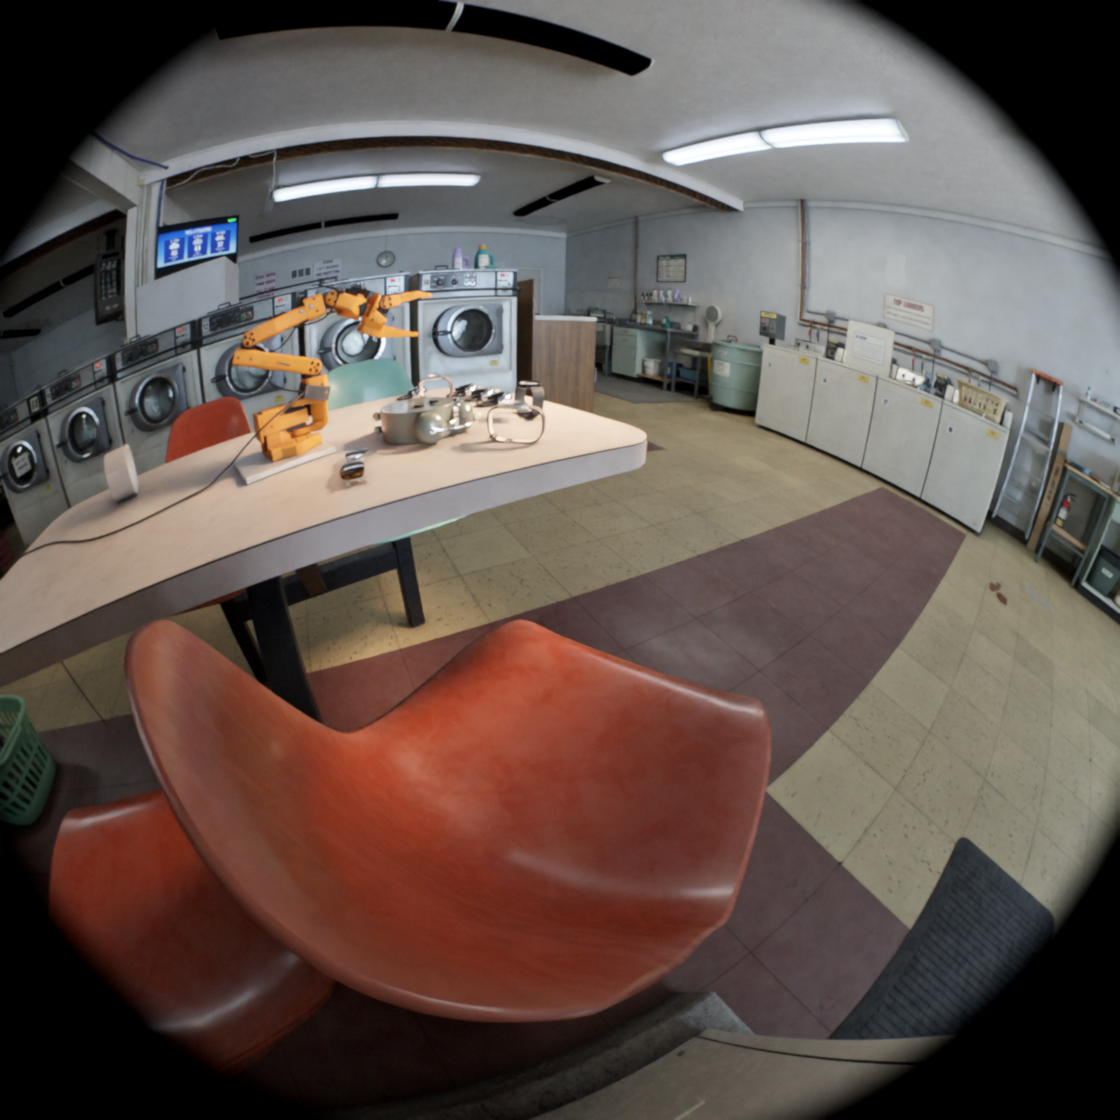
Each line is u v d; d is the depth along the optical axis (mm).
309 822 118
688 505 2212
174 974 121
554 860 365
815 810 747
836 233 2887
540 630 669
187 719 104
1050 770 518
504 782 459
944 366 2477
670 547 1826
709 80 1272
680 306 5439
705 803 410
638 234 5545
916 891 455
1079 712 626
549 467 497
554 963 76
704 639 1321
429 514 428
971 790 624
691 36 848
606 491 2332
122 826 231
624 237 5840
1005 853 400
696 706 530
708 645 1296
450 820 391
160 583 262
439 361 2482
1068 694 729
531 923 162
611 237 6103
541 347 2781
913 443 2521
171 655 132
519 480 479
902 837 599
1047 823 383
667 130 2186
